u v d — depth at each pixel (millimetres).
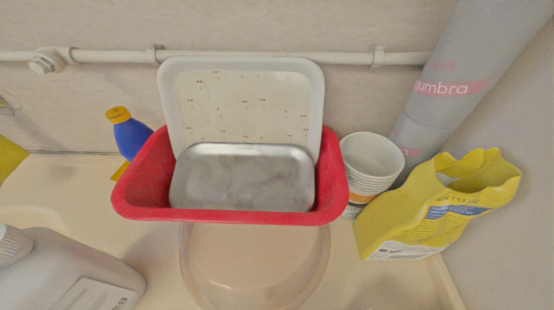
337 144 360
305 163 383
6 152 465
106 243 443
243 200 364
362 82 392
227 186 374
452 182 343
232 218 266
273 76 345
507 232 278
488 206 268
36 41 357
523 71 263
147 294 379
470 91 259
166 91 354
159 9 314
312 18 316
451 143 378
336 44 343
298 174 380
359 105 431
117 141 378
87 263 268
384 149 393
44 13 324
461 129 356
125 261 418
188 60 329
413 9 302
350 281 391
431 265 393
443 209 285
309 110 367
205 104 369
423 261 413
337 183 304
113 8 316
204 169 387
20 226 540
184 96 365
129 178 313
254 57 323
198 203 363
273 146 394
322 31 329
